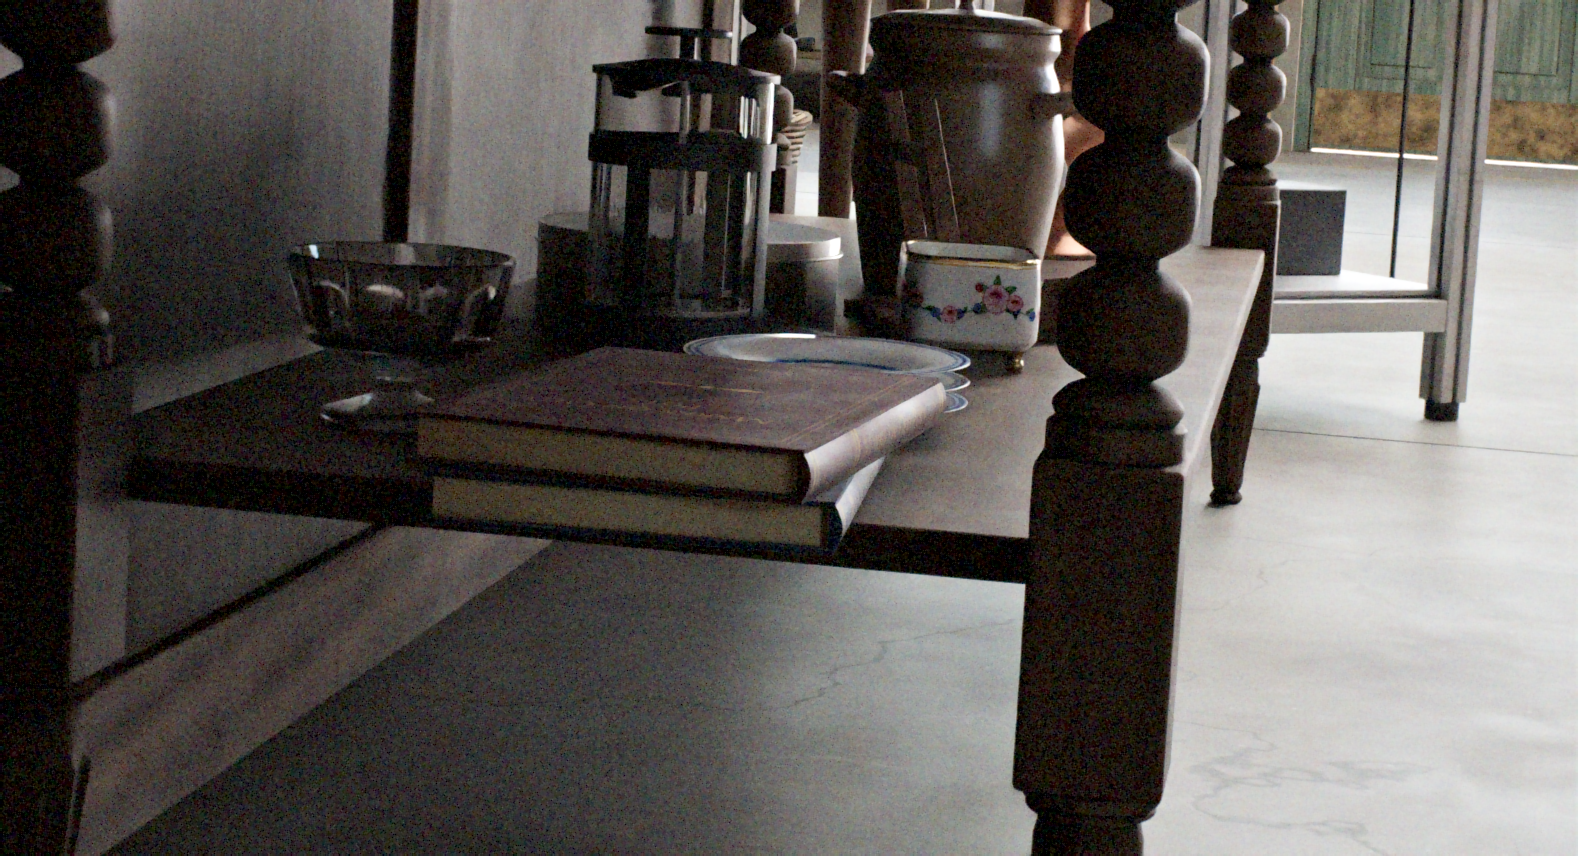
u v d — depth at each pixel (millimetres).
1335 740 1904
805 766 1766
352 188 1857
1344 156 9057
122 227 1505
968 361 1485
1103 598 1169
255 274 1698
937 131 1884
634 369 1351
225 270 1651
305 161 1768
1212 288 2328
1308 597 2354
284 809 1615
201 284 1617
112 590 1286
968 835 1644
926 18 2111
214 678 1653
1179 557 1166
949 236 1893
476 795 1664
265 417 1428
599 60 2459
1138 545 1165
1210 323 2080
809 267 1820
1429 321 3372
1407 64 3538
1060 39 2480
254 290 1699
